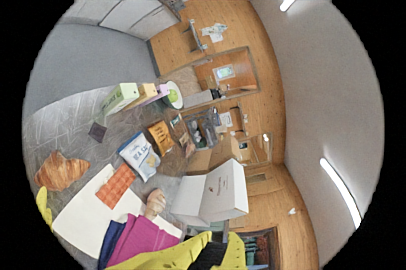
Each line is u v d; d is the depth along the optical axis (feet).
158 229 0.728
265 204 4.842
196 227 3.879
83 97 0.471
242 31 4.182
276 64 4.603
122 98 0.554
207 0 3.377
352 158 0.861
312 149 3.284
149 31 4.161
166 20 3.750
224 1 3.268
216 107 6.479
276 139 6.530
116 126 0.796
